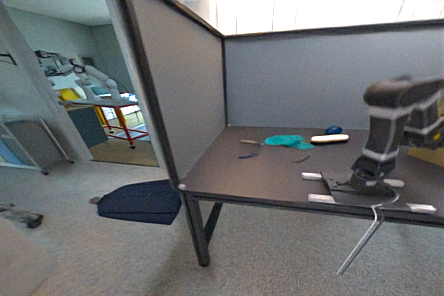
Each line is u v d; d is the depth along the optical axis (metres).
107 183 1.866
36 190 1.789
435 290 0.888
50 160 2.116
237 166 0.800
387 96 0.384
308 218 1.343
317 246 1.128
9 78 1.816
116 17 1.265
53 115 1.963
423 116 0.446
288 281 0.946
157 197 1.586
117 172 2.072
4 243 0.817
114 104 2.409
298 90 1.168
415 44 0.931
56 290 0.941
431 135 0.492
